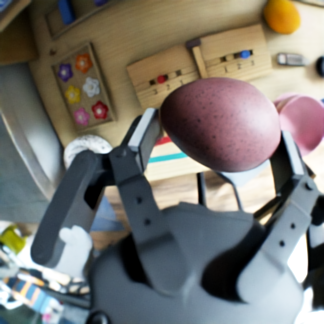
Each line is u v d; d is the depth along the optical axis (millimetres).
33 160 326
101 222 1744
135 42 285
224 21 246
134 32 275
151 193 65
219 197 1398
